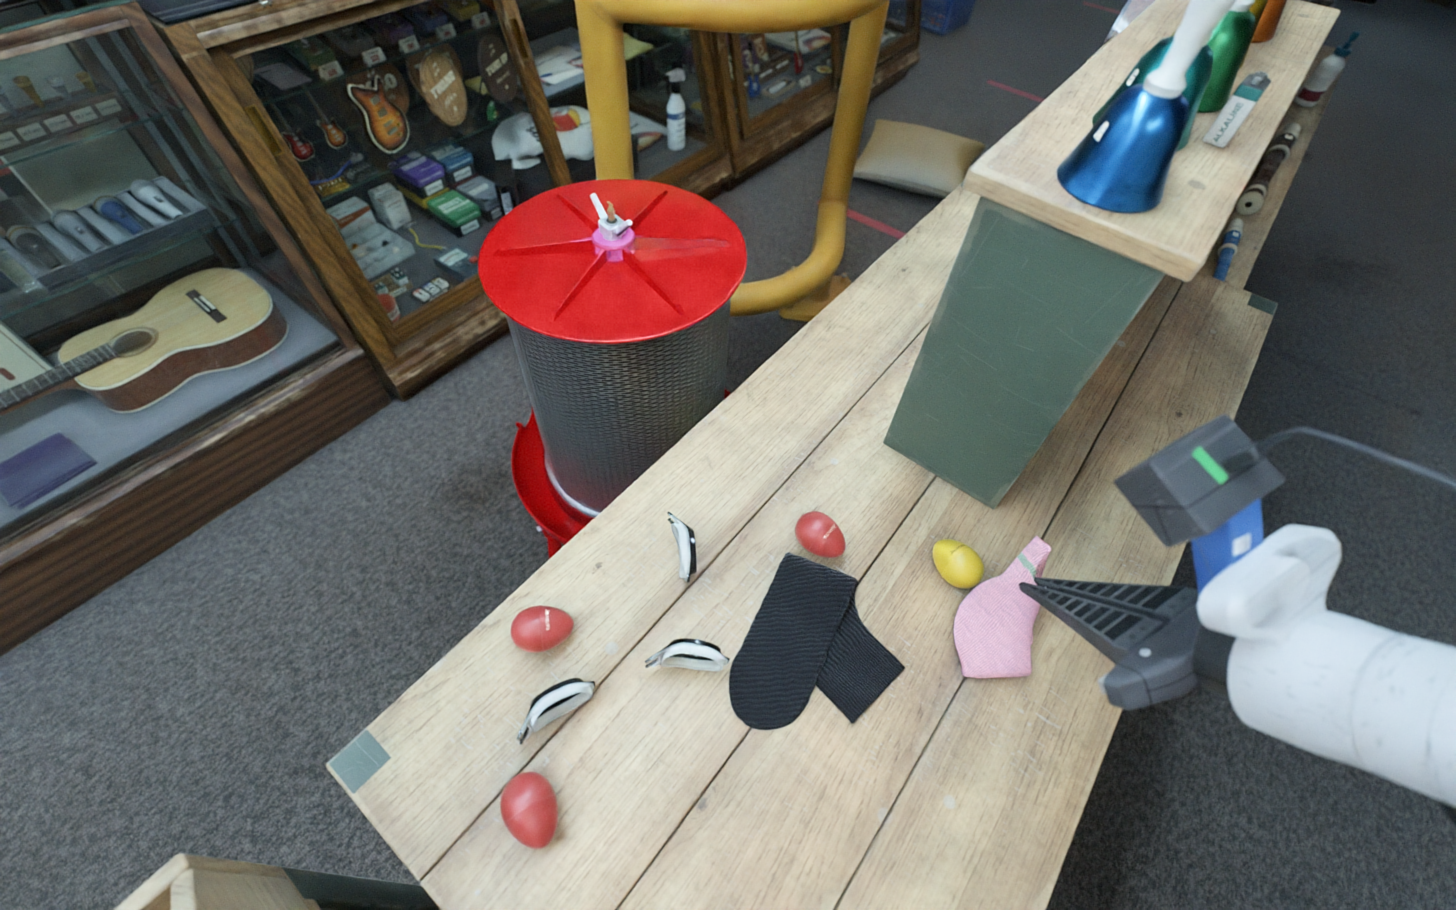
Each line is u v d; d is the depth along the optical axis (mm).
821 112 2720
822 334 836
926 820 502
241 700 1320
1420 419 1954
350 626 1424
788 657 569
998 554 649
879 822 499
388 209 1932
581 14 1098
